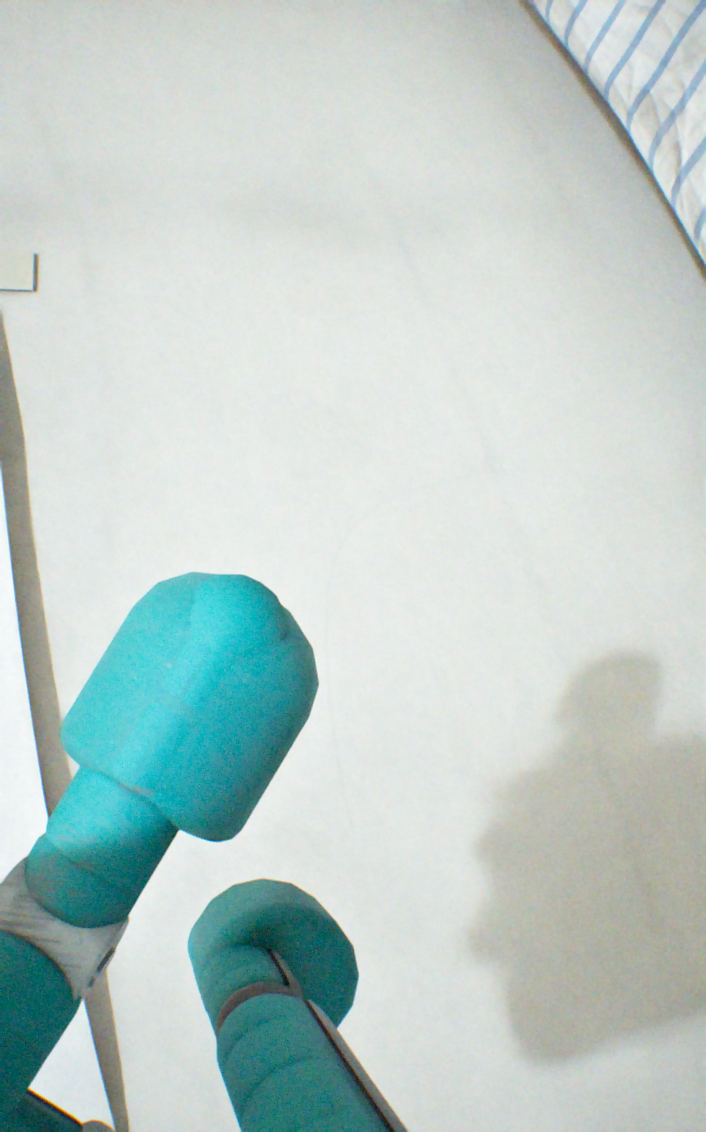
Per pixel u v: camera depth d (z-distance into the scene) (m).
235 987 0.120
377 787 0.290
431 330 0.386
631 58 0.394
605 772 0.323
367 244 0.396
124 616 0.284
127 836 0.098
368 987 0.261
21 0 0.398
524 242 0.438
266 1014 0.105
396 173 0.427
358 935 0.267
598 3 0.404
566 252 0.447
